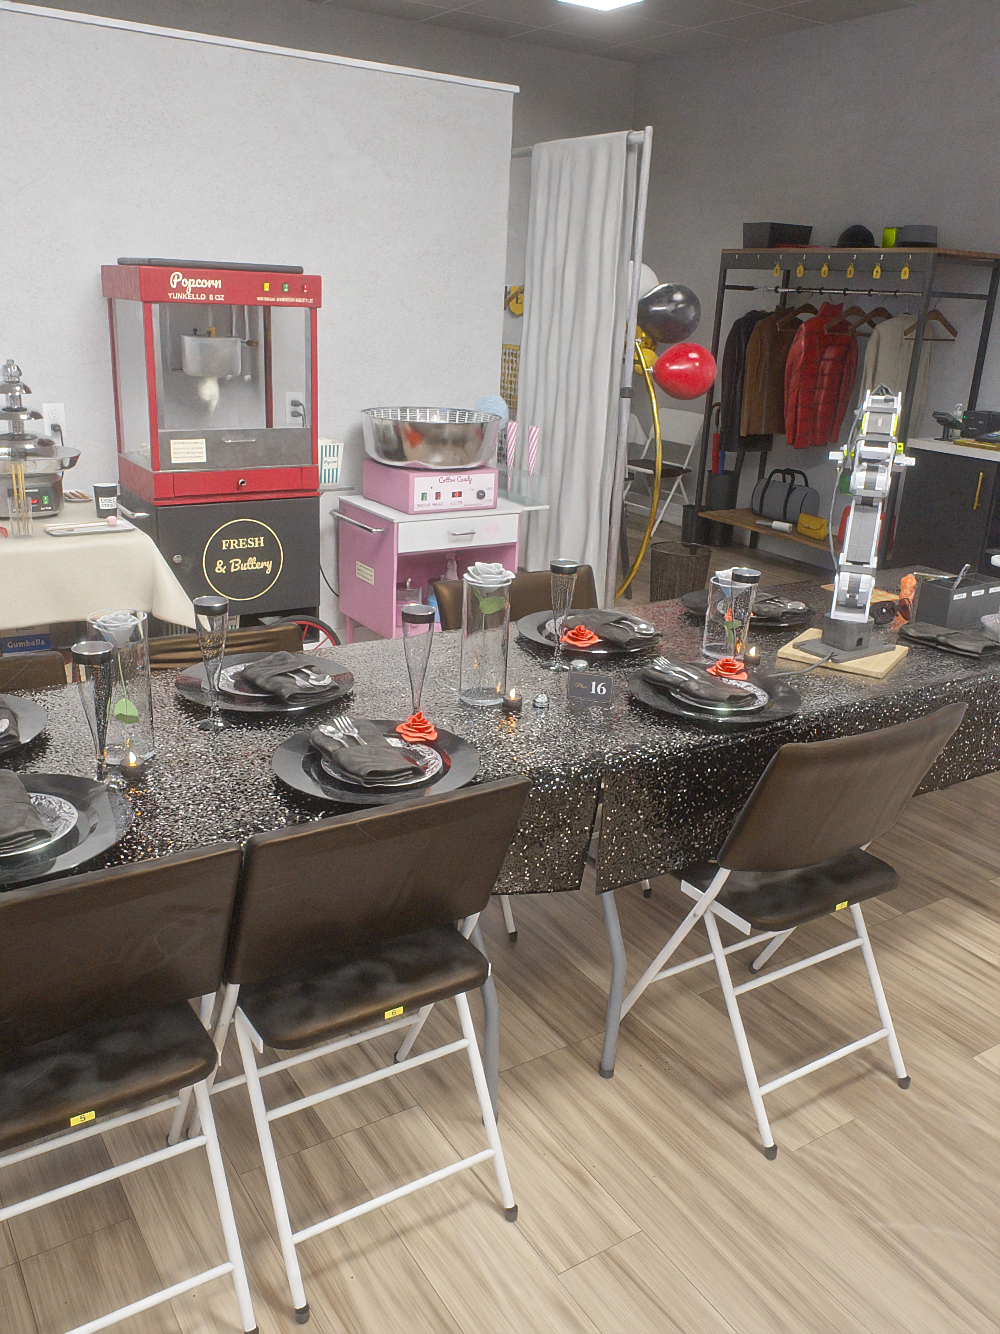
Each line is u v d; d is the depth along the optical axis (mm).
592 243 4043
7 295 3513
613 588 4278
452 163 4186
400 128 4036
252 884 1481
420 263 4238
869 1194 1953
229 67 3662
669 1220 1877
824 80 6148
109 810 1560
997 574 5207
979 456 5009
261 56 3705
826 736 2145
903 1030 2402
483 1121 2063
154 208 3669
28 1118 1420
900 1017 2446
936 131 5626
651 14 6056
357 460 4346
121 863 1452
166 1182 1905
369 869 1582
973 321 5604
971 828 3361
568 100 7174
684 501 7587
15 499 3075
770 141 6525
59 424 3707
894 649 2472
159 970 1494
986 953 2707
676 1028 2372
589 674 2107
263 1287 1715
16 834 1435
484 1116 1876
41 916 1308
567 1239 1829
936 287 5751
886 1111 2157
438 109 4092
